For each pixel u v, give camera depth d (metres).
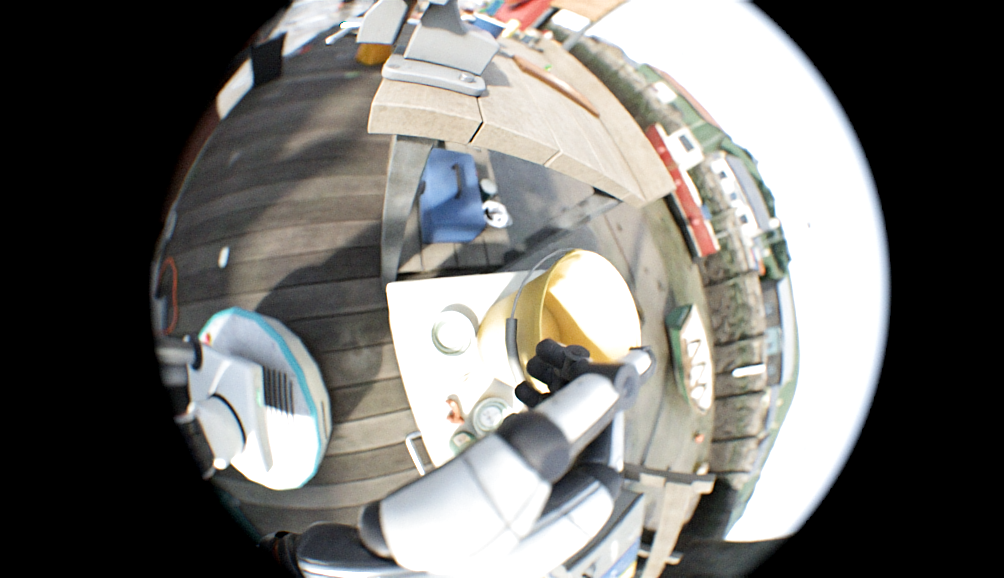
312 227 0.634
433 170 0.622
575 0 0.297
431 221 0.584
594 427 0.066
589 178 0.330
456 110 0.160
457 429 0.368
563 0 0.333
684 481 0.339
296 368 0.354
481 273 1.078
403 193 0.287
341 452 0.481
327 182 0.692
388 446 0.617
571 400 0.073
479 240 0.843
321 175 0.671
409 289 0.394
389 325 0.784
